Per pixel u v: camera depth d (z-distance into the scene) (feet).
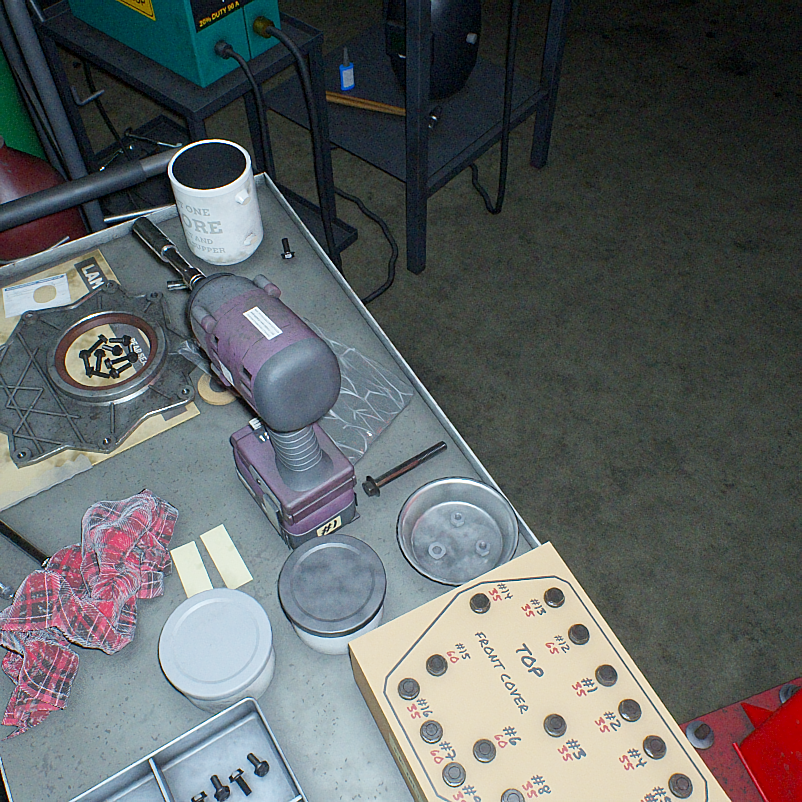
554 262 7.309
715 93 8.702
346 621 2.386
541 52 9.169
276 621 2.598
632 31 9.388
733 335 6.807
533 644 2.251
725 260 7.300
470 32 6.829
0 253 4.555
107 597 2.488
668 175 7.961
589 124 8.425
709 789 2.038
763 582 5.568
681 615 5.442
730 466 6.090
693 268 7.249
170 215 3.652
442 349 6.755
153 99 8.748
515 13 5.964
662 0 9.756
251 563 2.712
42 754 2.378
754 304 7.000
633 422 6.323
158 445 2.980
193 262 3.508
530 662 2.223
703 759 4.881
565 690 2.179
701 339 6.786
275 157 8.179
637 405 6.414
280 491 2.518
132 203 7.058
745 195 7.785
